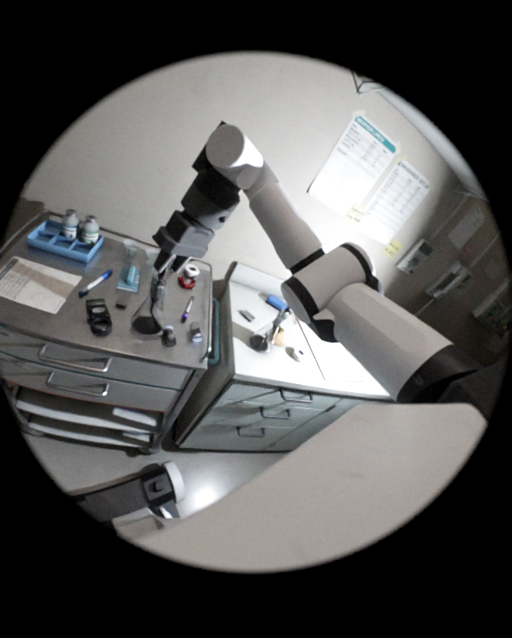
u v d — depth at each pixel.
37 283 0.508
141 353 0.531
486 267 1.109
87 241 0.661
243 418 0.922
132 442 1.001
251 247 0.897
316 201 0.797
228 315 0.844
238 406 0.833
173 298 0.710
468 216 0.877
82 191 0.670
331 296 0.322
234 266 0.948
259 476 0.077
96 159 0.614
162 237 0.391
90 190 0.673
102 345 0.496
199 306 0.740
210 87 0.533
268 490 0.069
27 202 0.645
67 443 0.966
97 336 0.505
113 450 1.055
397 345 0.230
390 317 0.255
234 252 0.903
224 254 0.904
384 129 0.639
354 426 0.105
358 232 0.900
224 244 0.875
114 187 0.681
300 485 0.070
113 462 1.018
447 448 0.074
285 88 0.552
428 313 1.330
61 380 0.567
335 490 0.066
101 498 0.760
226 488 1.176
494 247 1.013
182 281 0.784
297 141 0.656
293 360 0.801
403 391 0.217
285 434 1.142
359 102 0.582
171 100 0.543
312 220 0.846
